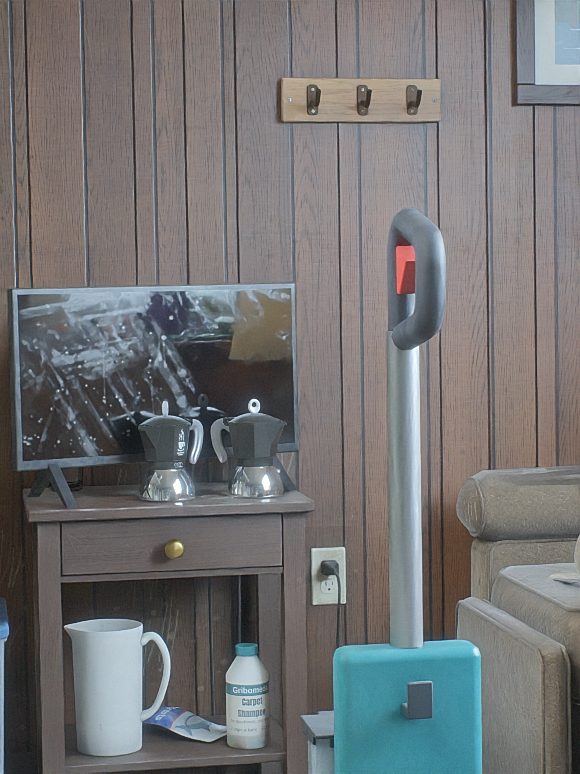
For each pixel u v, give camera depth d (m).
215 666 3.495
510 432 3.578
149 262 3.433
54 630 3.055
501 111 3.542
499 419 3.572
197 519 3.090
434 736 1.673
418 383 1.667
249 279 3.469
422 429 3.545
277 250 3.476
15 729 3.431
